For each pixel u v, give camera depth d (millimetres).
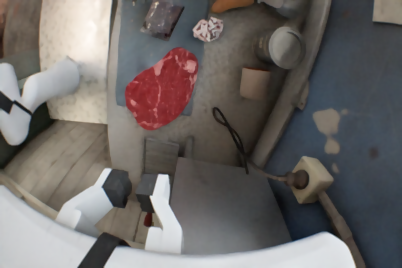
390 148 118
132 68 390
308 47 321
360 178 164
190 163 371
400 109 104
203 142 526
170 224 54
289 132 396
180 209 252
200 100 453
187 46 374
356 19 171
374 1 104
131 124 478
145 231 581
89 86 501
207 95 446
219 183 338
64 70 395
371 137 158
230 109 472
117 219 576
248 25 351
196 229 225
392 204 89
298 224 268
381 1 87
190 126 493
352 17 181
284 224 266
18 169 433
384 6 86
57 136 832
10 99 165
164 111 442
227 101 458
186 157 417
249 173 396
